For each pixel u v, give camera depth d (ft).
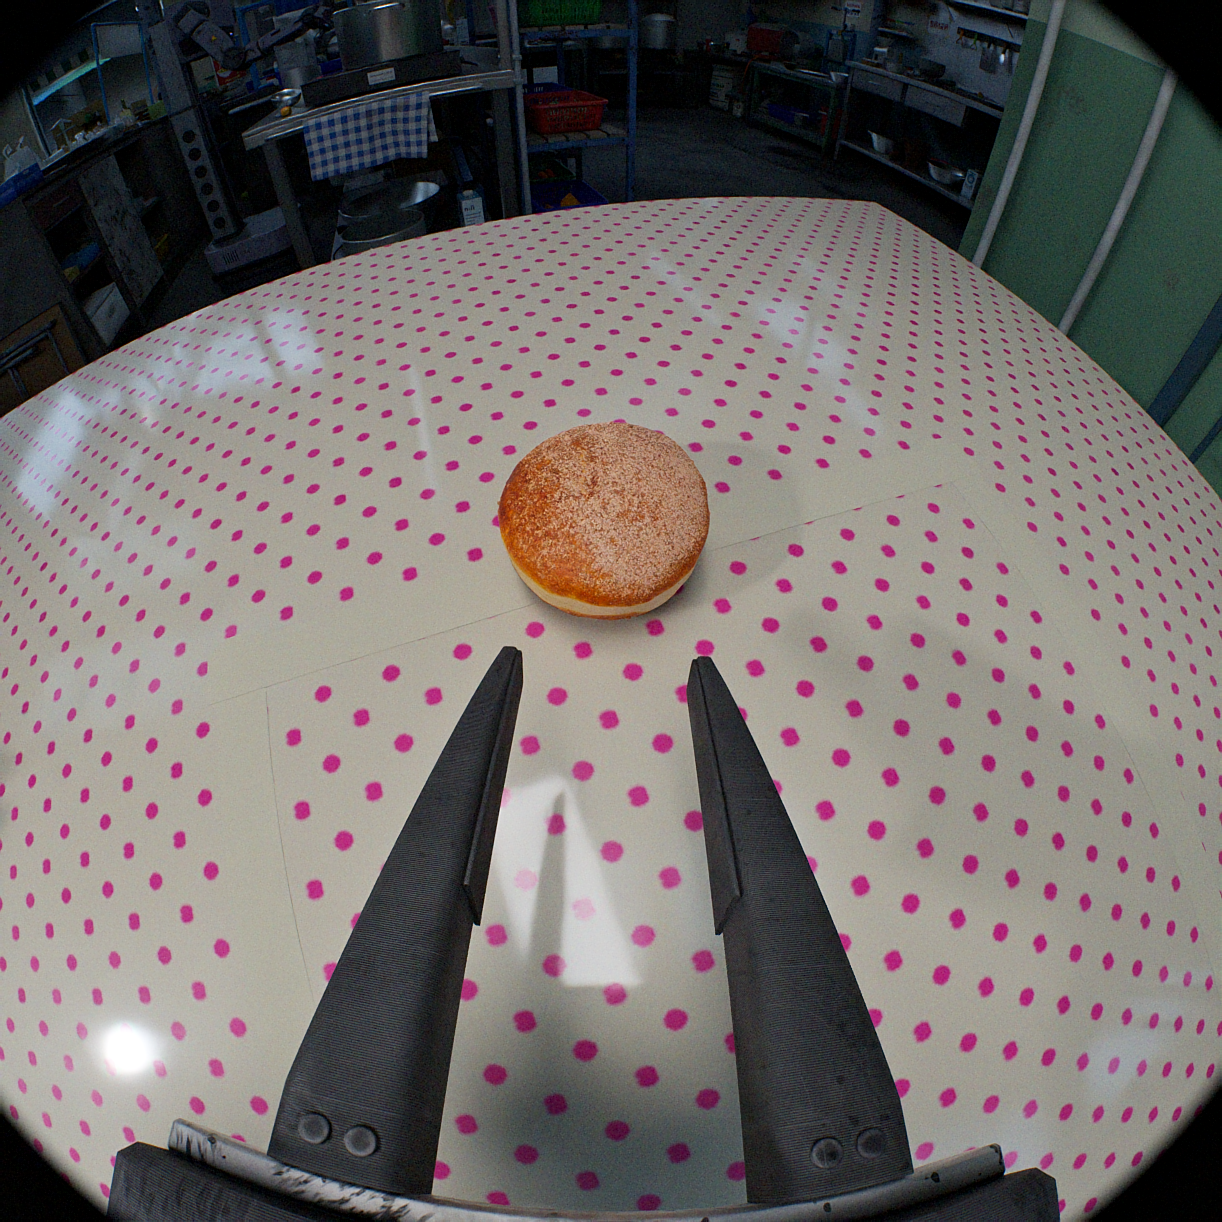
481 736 0.363
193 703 0.720
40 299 4.079
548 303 1.283
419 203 4.843
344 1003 0.198
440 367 1.139
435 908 0.251
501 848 0.628
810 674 0.745
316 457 0.996
